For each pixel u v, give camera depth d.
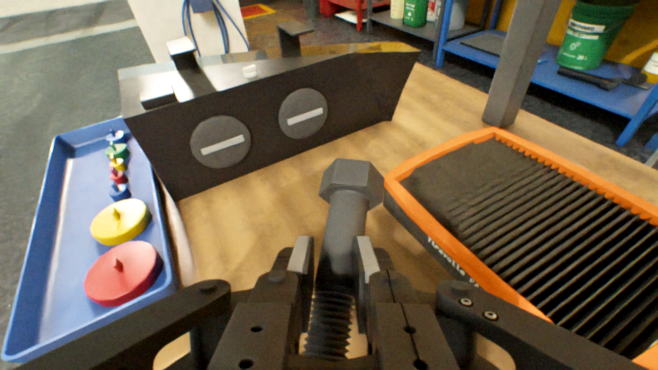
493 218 0.286
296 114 0.459
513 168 0.335
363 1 3.494
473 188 0.314
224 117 0.408
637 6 1.864
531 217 0.291
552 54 2.189
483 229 0.269
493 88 0.500
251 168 0.485
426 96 0.627
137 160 0.532
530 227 0.282
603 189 0.290
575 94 1.769
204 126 0.401
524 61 0.442
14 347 0.285
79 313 0.330
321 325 0.116
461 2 2.557
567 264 0.266
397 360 0.050
